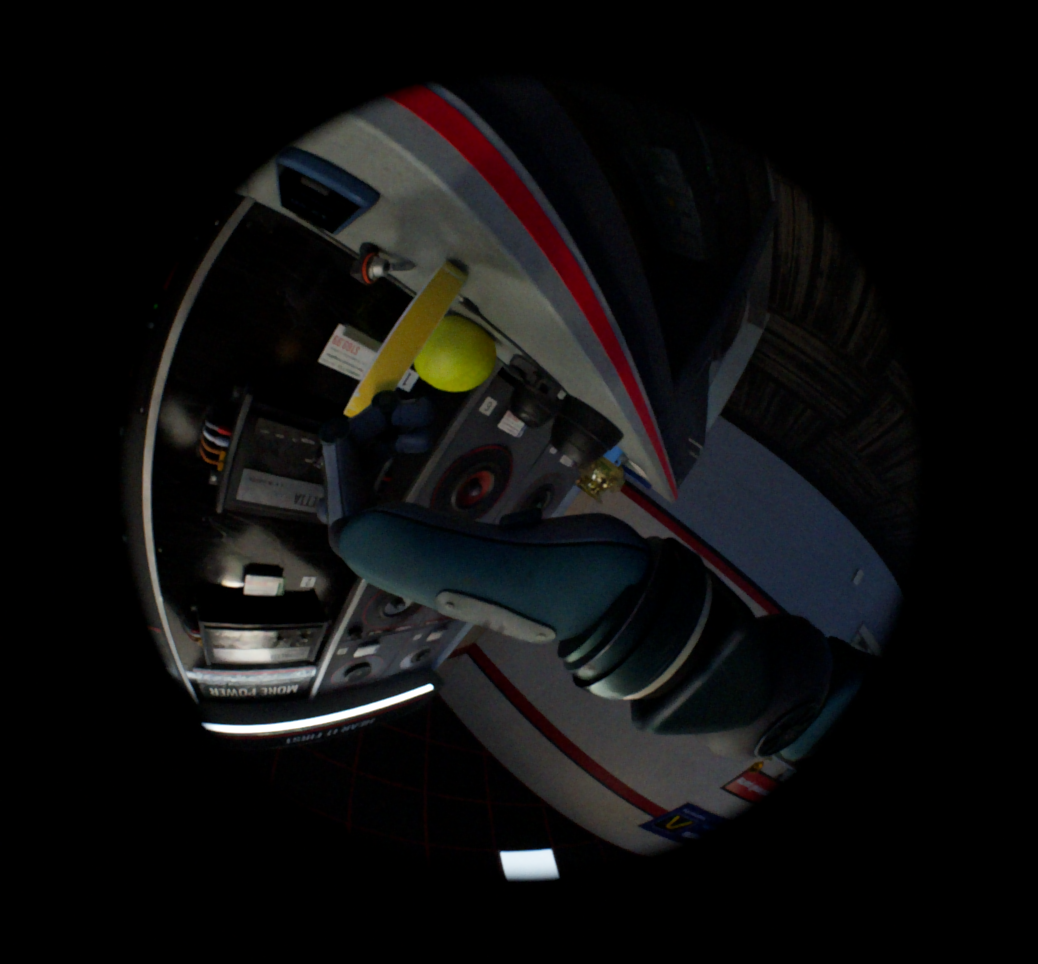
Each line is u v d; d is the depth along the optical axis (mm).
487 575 95
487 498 858
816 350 814
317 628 584
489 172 88
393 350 143
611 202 151
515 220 113
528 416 536
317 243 262
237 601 434
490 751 2350
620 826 1480
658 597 84
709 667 73
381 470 500
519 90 62
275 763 932
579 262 153
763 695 66
